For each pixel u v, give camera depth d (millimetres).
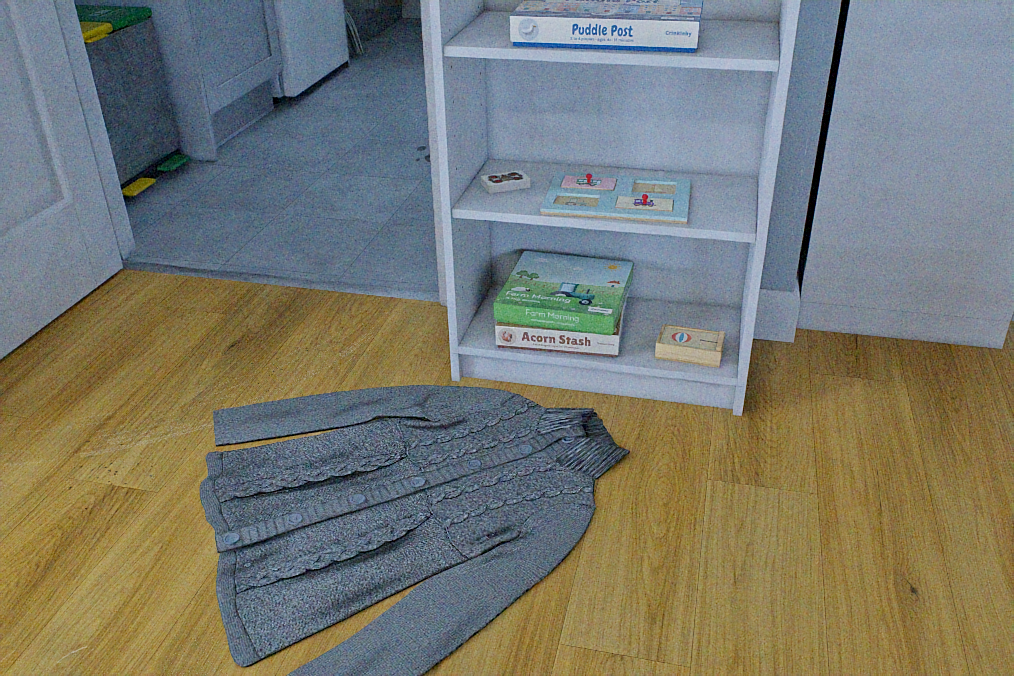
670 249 1993
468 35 1656
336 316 2199
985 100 1778
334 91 3769
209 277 2380
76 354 2072
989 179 1852
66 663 1347
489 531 1558
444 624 1386
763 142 1804
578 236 2029
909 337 2066
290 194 2846
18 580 1488
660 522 1579
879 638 1362
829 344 2057
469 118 1809
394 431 1797
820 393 1897
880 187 1910
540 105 1896
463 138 1783
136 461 1743
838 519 1578
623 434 1790
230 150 3191
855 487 1648
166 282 2362
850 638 1363
